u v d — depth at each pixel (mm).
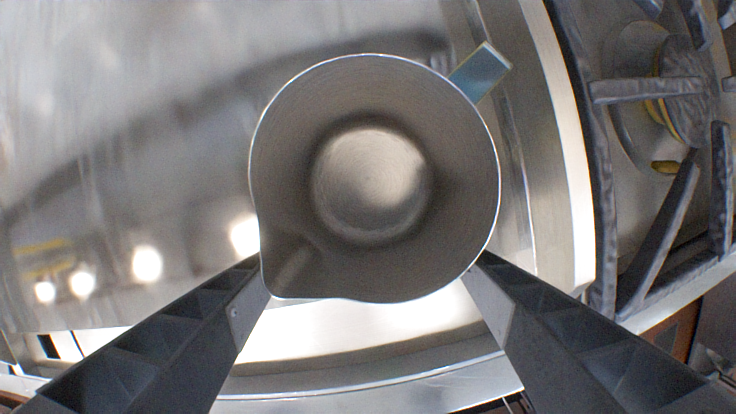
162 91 185
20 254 214
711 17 166
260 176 95
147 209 200
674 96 141
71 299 219
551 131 135
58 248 210
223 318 63
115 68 181
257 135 84
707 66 146
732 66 167
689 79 128
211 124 189
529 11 118
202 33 178
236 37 179
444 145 137
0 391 1539
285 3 174
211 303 72
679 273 165
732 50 160
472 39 176
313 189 192
